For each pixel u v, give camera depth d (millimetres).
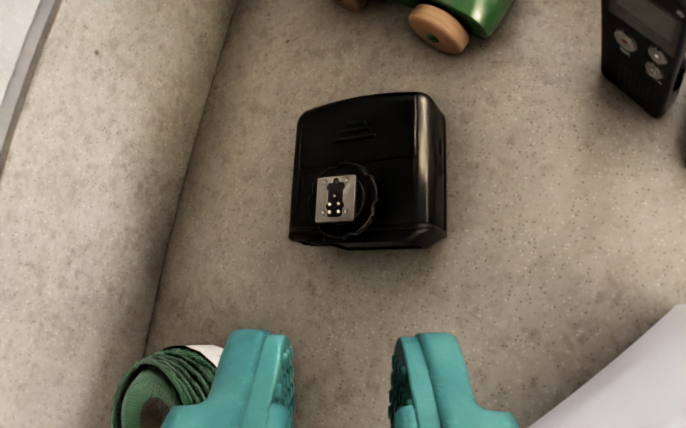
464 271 223
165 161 305
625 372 133
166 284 309
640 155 196
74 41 237
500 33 242
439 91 250
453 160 238
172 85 302
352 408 231
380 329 235
